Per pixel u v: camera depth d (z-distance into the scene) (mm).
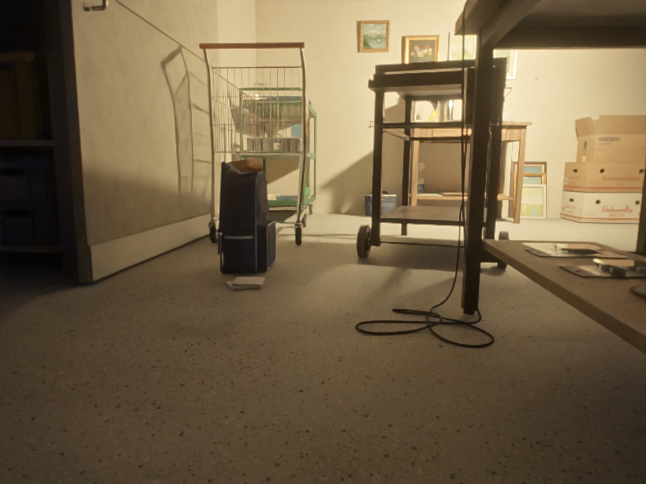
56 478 600
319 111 4207
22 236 1845
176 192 2288
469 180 1265
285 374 913
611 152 3685
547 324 1231
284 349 1040
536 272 878
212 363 961
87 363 954
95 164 1592
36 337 1097
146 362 962
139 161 1904
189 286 1589
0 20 5357
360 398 819
